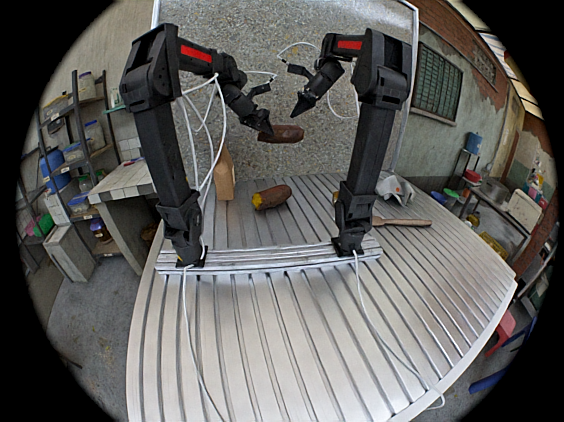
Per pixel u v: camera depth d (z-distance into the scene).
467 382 0.516
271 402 0.200
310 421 0.172
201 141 0.667
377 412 0.171
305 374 0.242
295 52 0.563
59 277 0.929
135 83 0.171
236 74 0.397
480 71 1.321
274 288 0.390
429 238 0.532
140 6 0.527
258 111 0.441
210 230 0.535
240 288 0.384
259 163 0.795
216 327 0.310
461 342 0.238
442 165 2.200
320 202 0.691
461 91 1.538
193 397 0.187
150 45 0.174
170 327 0.286
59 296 0.783
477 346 0.216
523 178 2.878
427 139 1.862
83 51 0.505
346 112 0.761
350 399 0.199
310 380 0.233
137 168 1.027
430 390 0.179
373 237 0.492
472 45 1.096
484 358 0.599
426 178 2.249
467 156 2.272
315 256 0.439
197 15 0.382
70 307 0.769
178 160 0.288
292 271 0.431
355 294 0.378
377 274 0.422
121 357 0.671
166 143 0.249
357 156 0.332
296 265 0.431
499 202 1.011
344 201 0.393
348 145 0.862
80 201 0.892
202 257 0.400
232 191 0.665
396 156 0.960
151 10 0.596
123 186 0.813
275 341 0.292
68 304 0.779
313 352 0.285
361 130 0.305
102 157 1.091
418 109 1.528
